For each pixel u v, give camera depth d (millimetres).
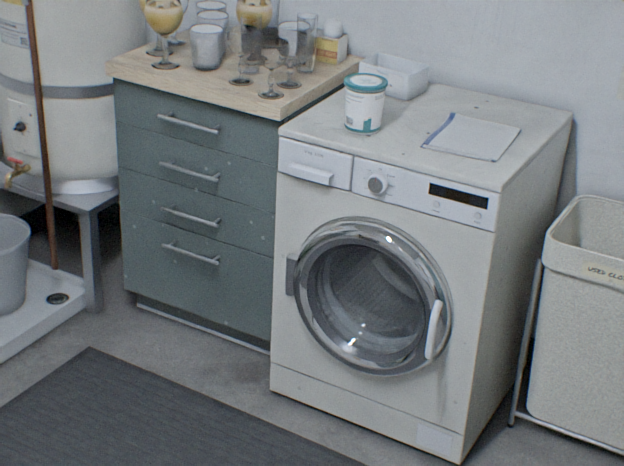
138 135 2948
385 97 2771
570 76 2724
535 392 2799
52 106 3064
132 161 3003
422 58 2915
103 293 3412
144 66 2838
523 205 2533
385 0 2899
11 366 3036
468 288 2465
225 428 2815
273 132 2699
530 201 2586
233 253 2953
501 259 2492
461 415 2638
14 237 3281
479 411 2744
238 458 2710
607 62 2663
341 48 2931
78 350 3119
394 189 2448
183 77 2777
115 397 2916
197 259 3036
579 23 2657
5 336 3108
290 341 2835
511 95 2827
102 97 3088
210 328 3225
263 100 2654
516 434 2863
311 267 2633
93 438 2758
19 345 3088
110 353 3112
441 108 2715
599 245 2839
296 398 2918
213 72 2825
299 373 2872
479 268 2425
